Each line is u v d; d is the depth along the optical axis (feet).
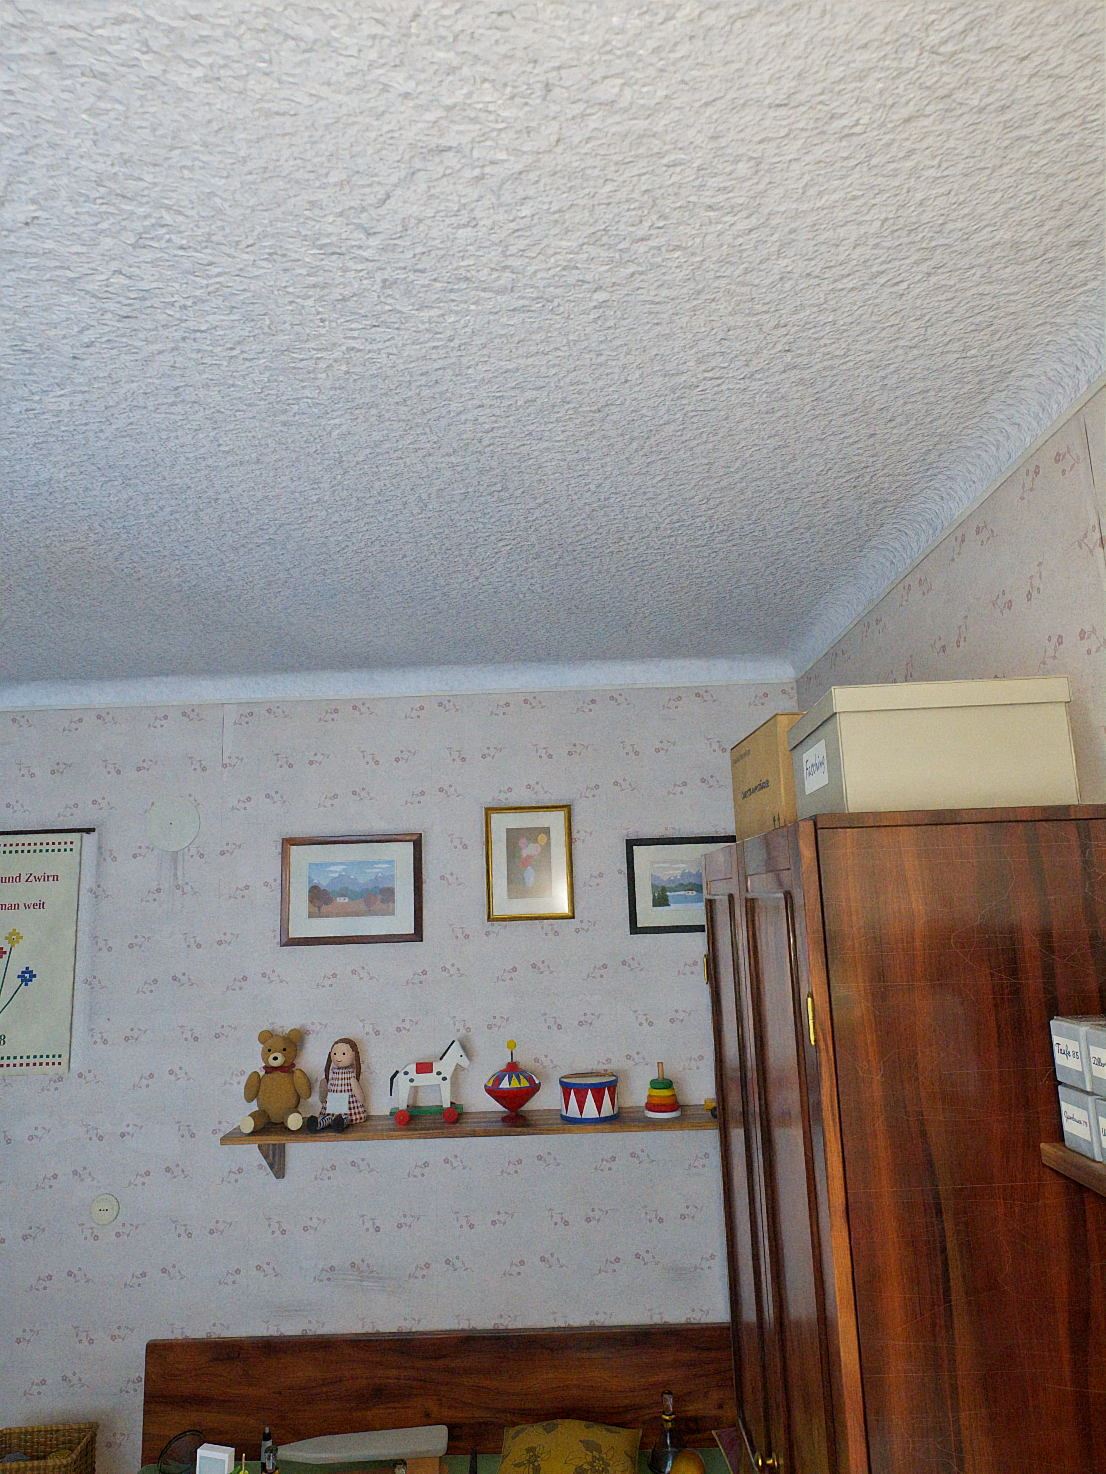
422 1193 8.622
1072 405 4.242
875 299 3.783
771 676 9.426
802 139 2.969
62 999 8.950
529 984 8.936
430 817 9.234
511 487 5.372
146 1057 8.875
